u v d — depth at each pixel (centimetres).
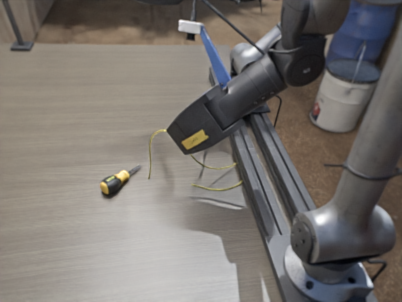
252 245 57.2
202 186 67.4
